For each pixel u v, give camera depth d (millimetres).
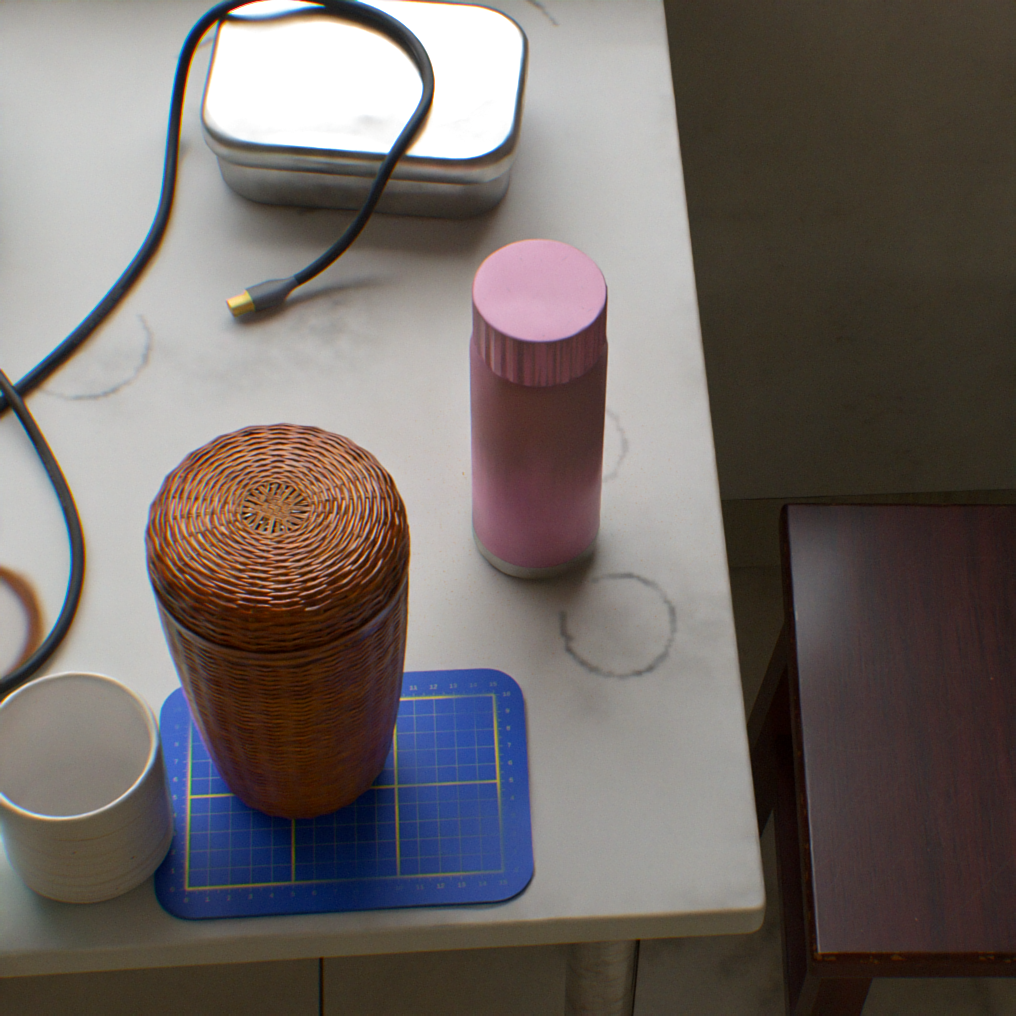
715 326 2071
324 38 1570
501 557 1421
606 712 1389
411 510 1454
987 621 1792
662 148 1612
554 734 1380
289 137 1525
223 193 1574
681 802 1362
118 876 1291
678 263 1562
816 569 1809
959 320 2090
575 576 1435
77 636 1399
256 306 1516
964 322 2093
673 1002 2108
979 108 1900
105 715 1304
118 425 1476
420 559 1437
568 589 1431
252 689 1209
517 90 1556
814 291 2047
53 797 1331
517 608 1422
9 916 1309
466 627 1414
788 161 1927
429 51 1568
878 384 2148
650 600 1429
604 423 1368
